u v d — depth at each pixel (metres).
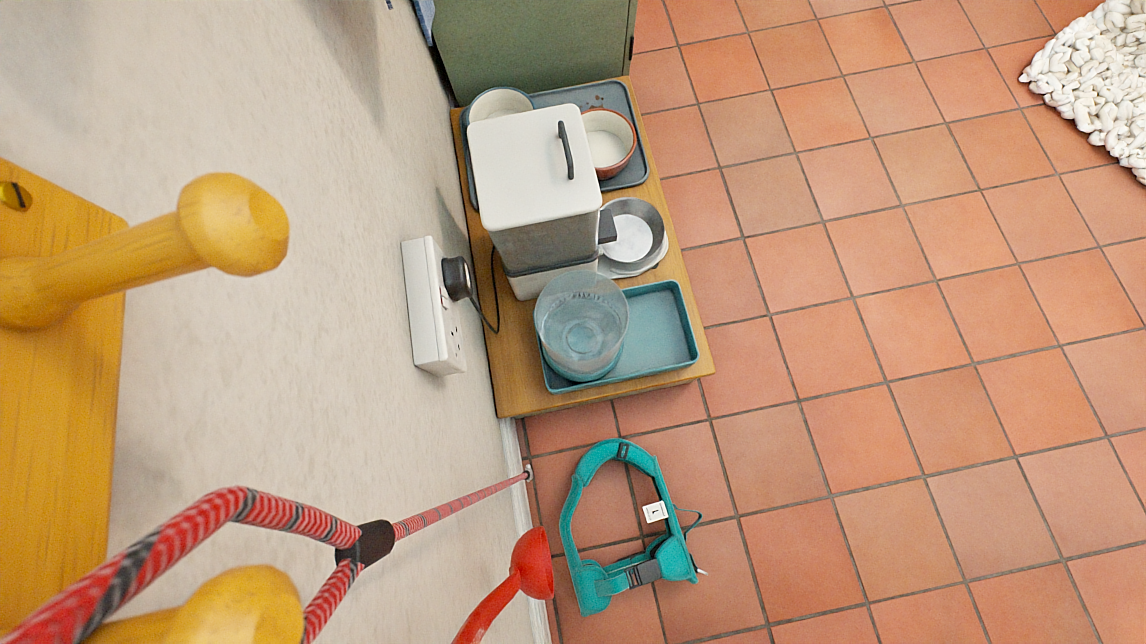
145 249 0.106
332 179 0.371
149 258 0.107
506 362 0.911
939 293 1.054
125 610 0.149
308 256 0.309
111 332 0.143
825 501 0.942
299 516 0.153
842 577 0.904
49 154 0.154
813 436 0.978
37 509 0.115
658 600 0.904
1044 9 1.263
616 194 1.005
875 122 1.183
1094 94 1.125
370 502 0.325
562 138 0.626
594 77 1.122
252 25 0.298
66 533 0.120
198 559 0.179
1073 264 1.062
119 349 0.145
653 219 0.950
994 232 1.090
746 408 0.998
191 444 0.187
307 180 0.329
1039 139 1.155
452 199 0.897
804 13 1.287
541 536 0.539
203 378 0.199
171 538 0.107
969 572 0.899
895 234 1.097
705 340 0.910
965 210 1.108
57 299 0.114
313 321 0.298
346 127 0.424
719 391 1.010
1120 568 0.892
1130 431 0.961
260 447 0.226
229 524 0.197
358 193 0.420
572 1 0.921
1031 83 1.189
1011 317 1.034
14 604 0.107
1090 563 0.896
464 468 0.588
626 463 0.978
